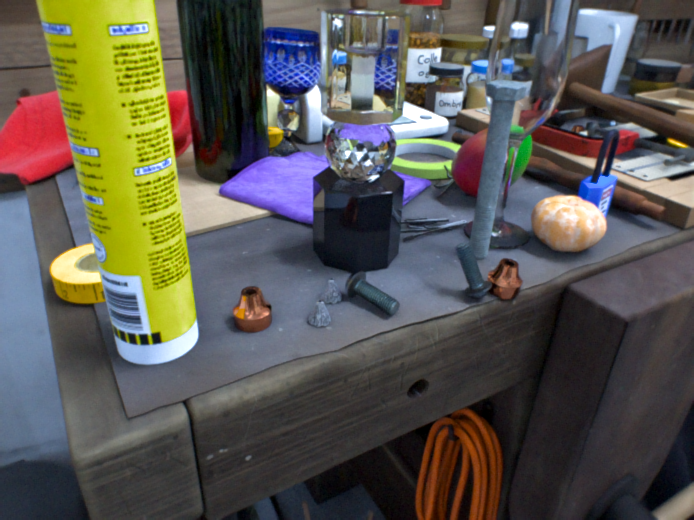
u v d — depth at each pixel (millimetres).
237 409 308
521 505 532
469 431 572
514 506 545
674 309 418
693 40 1325
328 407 348
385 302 367
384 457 947
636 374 438
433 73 800
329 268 425
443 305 386
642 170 576
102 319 358
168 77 773
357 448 384
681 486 865
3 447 925
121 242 279
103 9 227
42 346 880
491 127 394
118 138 253
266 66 574
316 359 333
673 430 557
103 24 229
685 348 469
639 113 675
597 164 474
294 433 342
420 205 537
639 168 582
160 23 737
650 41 1282
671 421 541
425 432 1064
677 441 892
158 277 295
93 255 401
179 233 299
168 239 291
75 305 375
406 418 399
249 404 311
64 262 389
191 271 414
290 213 493
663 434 546
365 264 417
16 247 792
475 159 508
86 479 275
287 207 497
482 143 504
